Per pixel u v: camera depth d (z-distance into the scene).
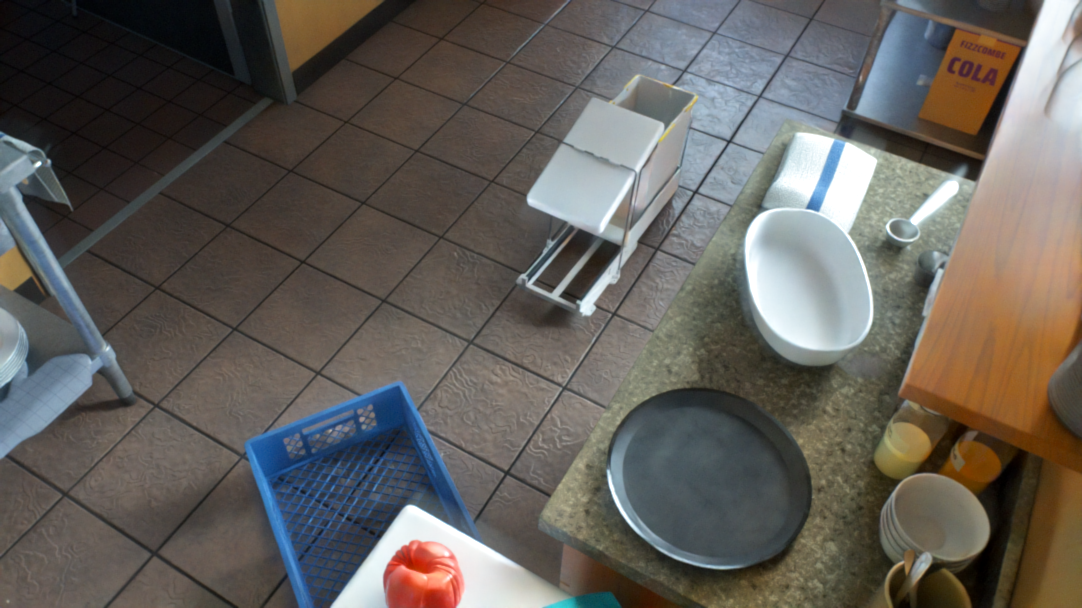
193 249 2.708
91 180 2.902
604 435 1.254
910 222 1.505
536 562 2.071
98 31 3.460
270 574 2.042
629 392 1.303
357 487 2.193
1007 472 1.202
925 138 2.961
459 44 3.439
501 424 2.315
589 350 2.480
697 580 1.118
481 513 2.152
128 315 2.535
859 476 1.218
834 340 1.359
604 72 3.332
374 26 3.454
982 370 0.695
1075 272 0.765
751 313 1.405
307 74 3.210
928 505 1.124
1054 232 0.797
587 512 1.177
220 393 2.366
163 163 2.962
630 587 1.197
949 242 1.514
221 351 2.457
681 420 1.267
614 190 2.333
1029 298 0.745
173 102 3.176
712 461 1.224
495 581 1.154
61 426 2.292
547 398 2.370
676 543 1.144
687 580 1.118
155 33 3.345
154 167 2.948
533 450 2.266
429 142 3.052
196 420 2.310
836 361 1.310
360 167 2.963
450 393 2.377
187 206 2.832
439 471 2.065
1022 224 0.803
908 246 1.507
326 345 2.475
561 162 2.395
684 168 2.984
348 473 2.215
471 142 3.056
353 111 3.158
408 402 2.151
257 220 2.793
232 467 2.224
